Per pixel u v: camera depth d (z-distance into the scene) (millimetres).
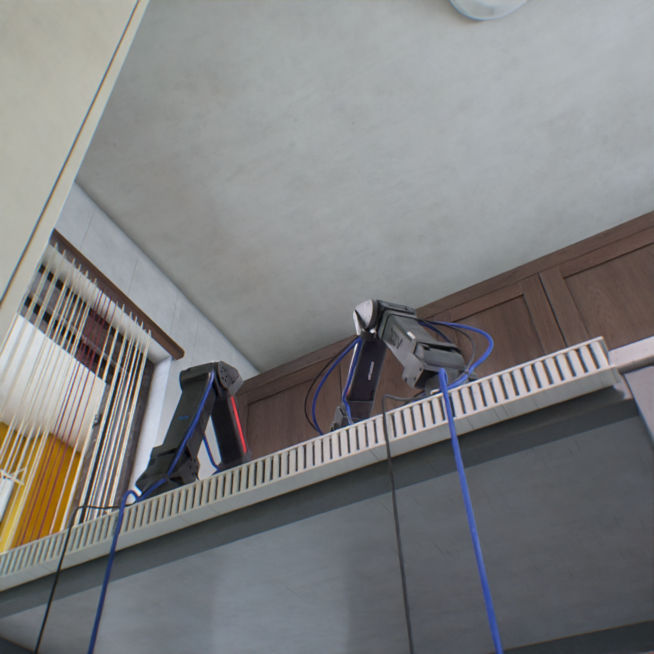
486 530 987
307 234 2721
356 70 2258
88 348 2605
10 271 606
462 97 2335
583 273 2409
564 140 2463
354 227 2703
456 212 2666
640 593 1140
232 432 1381
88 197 2567
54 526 3385
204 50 2199
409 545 1014
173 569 1047
